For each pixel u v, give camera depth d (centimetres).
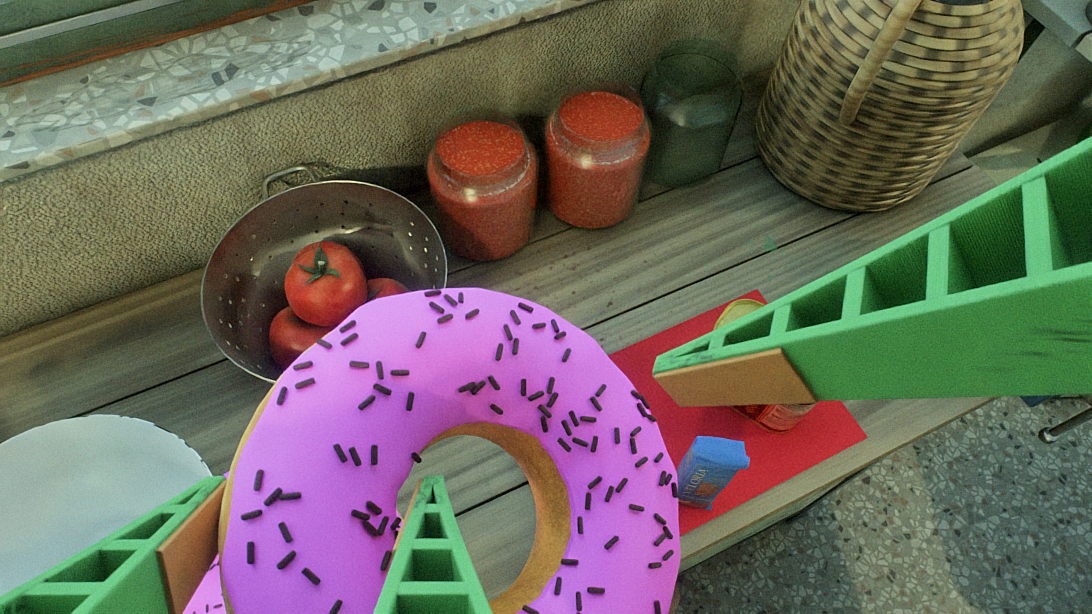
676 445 60.6
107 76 53.0
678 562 16.9
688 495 55.0
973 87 59.1
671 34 72.8
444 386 14.7
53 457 53.0
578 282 68.5
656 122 78.9
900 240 11.3
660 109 79.9
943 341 10.4
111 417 51.4
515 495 58.4
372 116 64.1
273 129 60.5
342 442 13.3
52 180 55.1
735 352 12.4
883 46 52.8
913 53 57.6
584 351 16.6
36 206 56.4
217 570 35.0
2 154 49.2
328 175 67.7
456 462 59.6
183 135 57.0
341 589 12.6
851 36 59.5
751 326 12.7
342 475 13.1
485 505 57.9
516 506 57.9
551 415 15.8
